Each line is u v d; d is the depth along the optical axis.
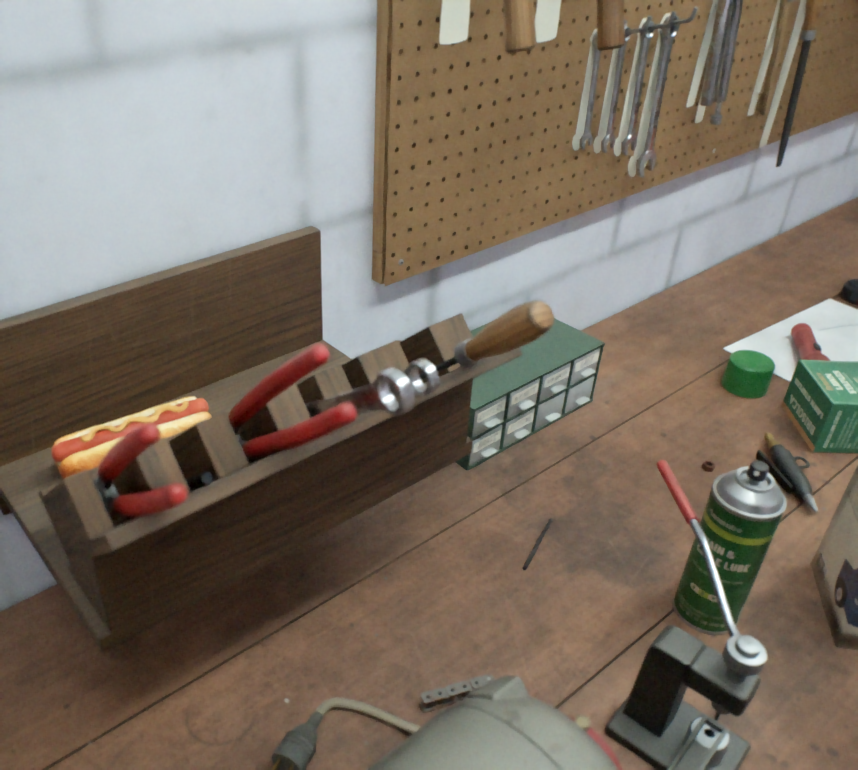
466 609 0.866
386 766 0.534
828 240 1.653
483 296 1.160
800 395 1.119
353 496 0.726
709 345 1.313
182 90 0.736
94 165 0.717
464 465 1.056
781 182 1.596
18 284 0.724
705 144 1.302
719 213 1.493
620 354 1.291
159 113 0.732
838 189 1.791
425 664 0.808
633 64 1.090
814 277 1.514
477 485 1.031
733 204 1.512
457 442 0.792
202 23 0.719
